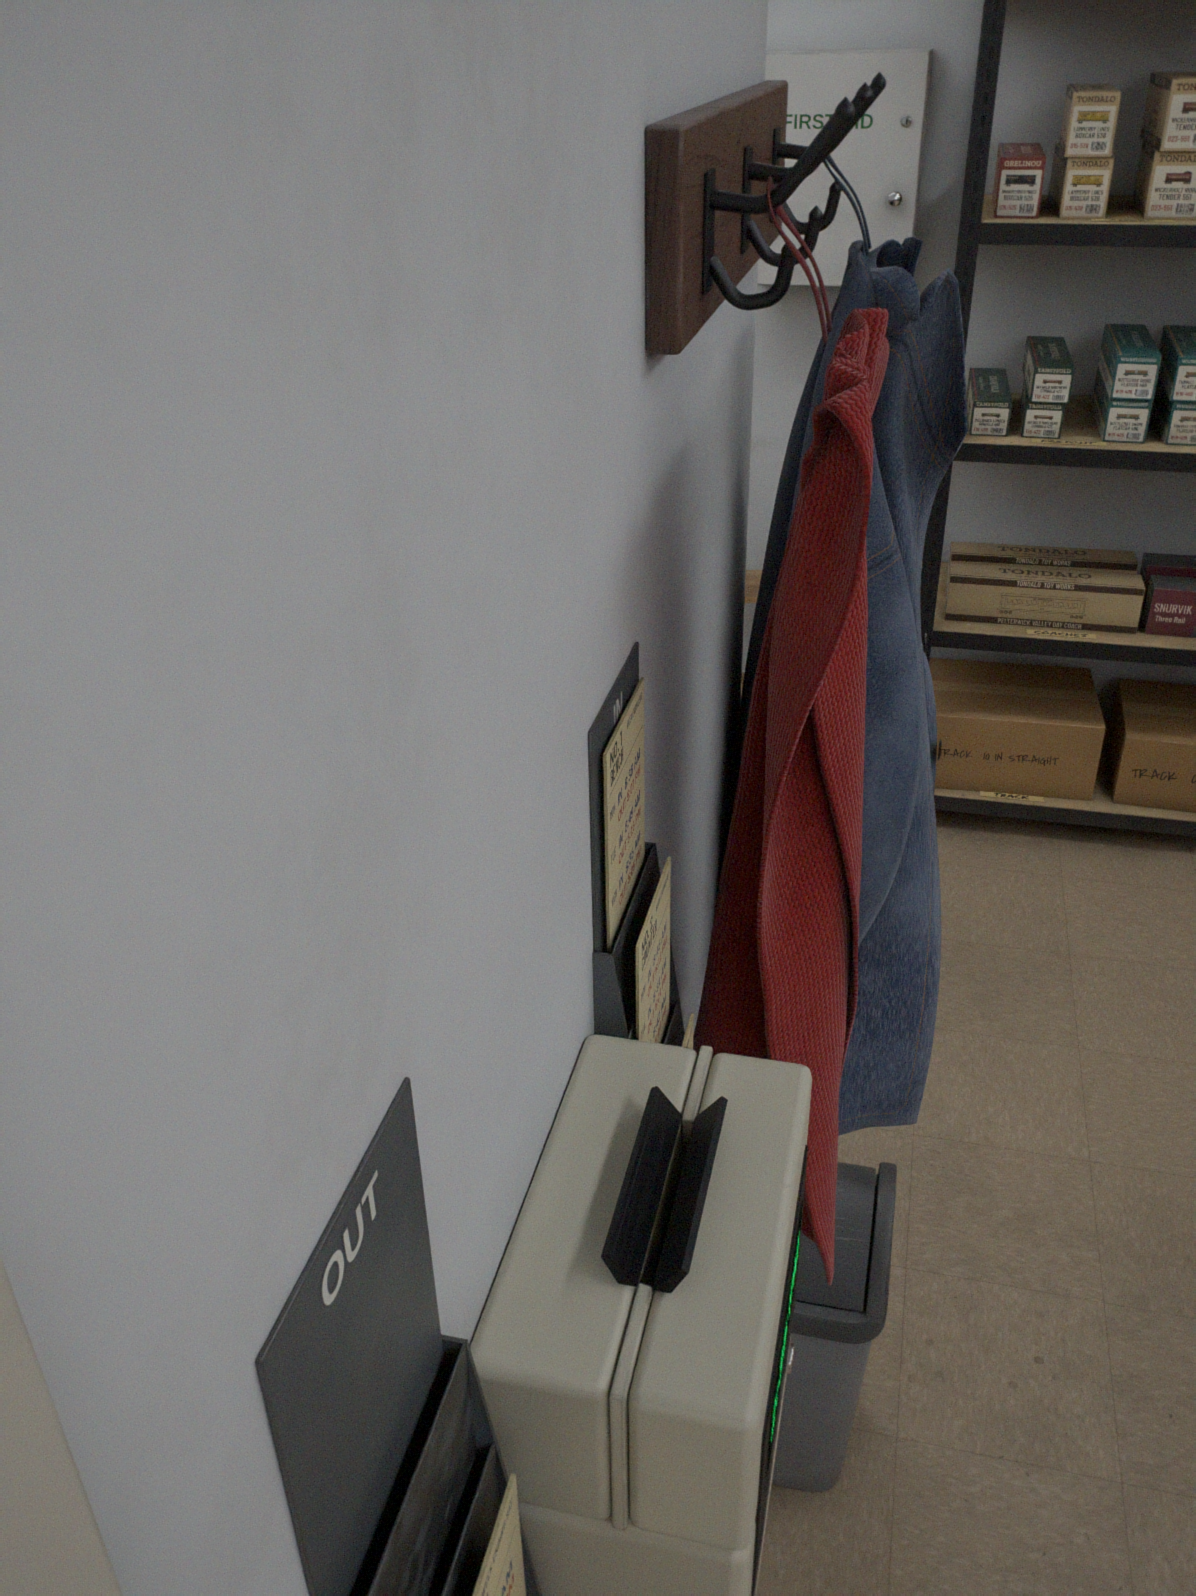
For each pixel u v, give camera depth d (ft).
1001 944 9.479
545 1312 1.730
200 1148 0.947
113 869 0.803
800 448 3.243
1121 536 10.758
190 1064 0.920
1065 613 9.867
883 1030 3.742
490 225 1.341
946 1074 8.340
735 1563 1.744
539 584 1.655
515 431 1.493
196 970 0.915
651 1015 2.422
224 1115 0.978
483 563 1.431
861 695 2.494
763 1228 1.842
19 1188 0.745
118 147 0.734
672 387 2.364
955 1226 7.303
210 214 0.832
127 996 0.833
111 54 0.720
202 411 0.847
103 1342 0.848
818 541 2.148
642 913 2.424
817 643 2.178
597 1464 1.701
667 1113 2.003
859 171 9.365
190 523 0.847
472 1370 1.580
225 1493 1.047
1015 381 10.361
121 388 0.760
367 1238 1.280
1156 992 8.989
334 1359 1.229
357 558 1.107
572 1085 2.097
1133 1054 8.466
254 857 0.982
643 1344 1.692
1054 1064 8.400
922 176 9.805
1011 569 10.009
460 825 1.448
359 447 1.087
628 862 2.312
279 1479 1.149
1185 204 8.361
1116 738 10.741
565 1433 1.683
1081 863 10.348
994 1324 6.758
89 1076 0.801
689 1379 1.641
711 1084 2.093
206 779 0.901
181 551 0.840
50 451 0.704
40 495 0.700
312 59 0.941
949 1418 6.314
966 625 10.020
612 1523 1.762
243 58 0.851
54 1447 0.724
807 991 2.713
